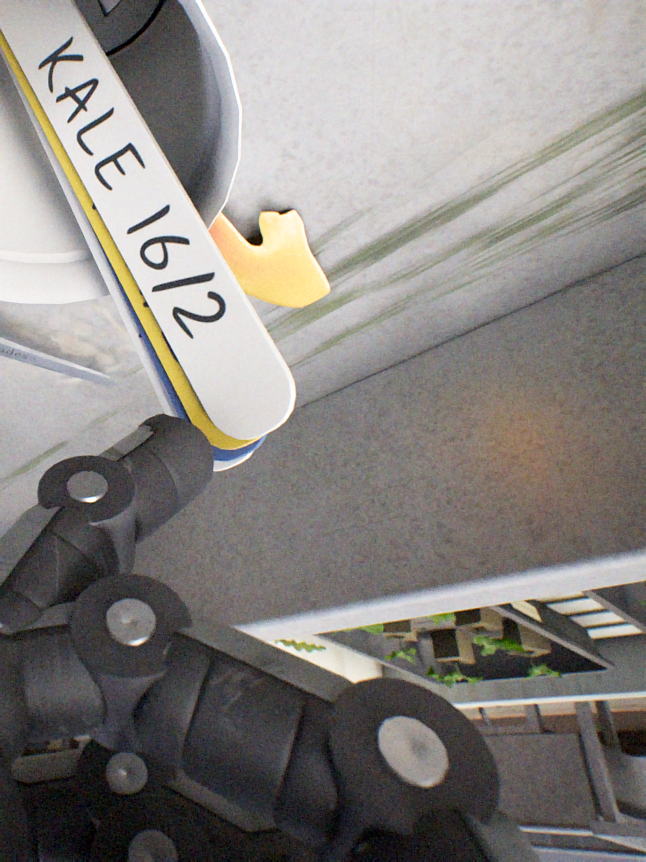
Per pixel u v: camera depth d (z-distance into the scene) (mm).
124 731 89
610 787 1864
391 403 293
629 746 2416
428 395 279
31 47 156
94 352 323
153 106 177
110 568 104
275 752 77
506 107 201
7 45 164
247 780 78
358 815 72
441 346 285
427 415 276
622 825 1778
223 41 196
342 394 317
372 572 264
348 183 229
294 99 207
